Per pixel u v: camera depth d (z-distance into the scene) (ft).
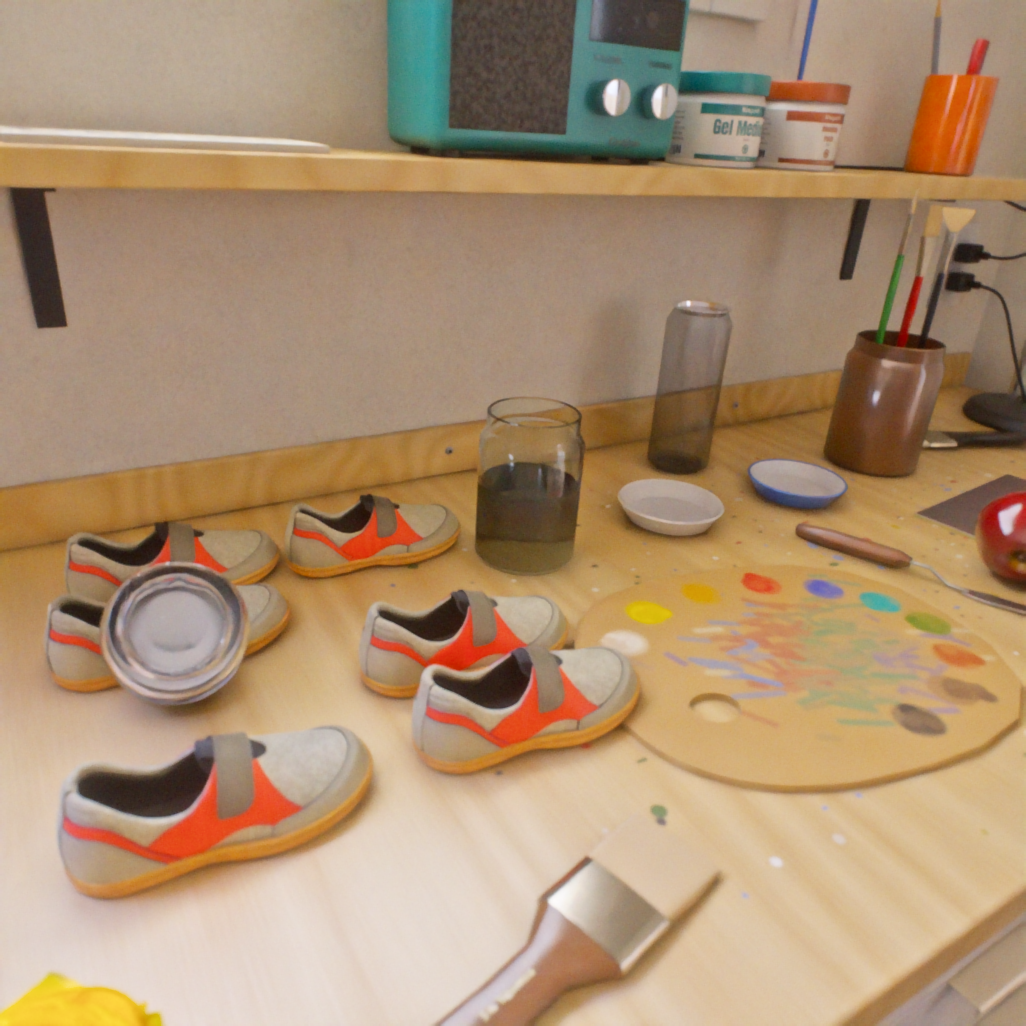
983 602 2.156
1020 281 3.901
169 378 2.185
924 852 1.379
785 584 2.149
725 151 2.397
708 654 1.839
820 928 1.234
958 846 1.395
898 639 1.941
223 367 2.247
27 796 1.377
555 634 1.801
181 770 1.335
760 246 3.106
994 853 1.386
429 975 1.131
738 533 2.446
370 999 1.095
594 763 1.526
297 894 1.235
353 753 1.398
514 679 1.647
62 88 1.818
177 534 1.924
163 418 2.218
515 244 2.561
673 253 2.902
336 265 2.295
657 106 2.127
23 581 1.979
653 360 3.057
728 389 3.266
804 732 1.616
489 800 1.428
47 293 1.944
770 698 1.708
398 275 2.402
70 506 2.141
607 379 2.978
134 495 2.215
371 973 1.129
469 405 2.713
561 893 1.217
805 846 1.376
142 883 1.213
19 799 1.370
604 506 2.563
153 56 1.881
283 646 1.802
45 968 1.108
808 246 3.240
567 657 1.621
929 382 2.779
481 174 1.939
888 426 2.840
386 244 2.346
